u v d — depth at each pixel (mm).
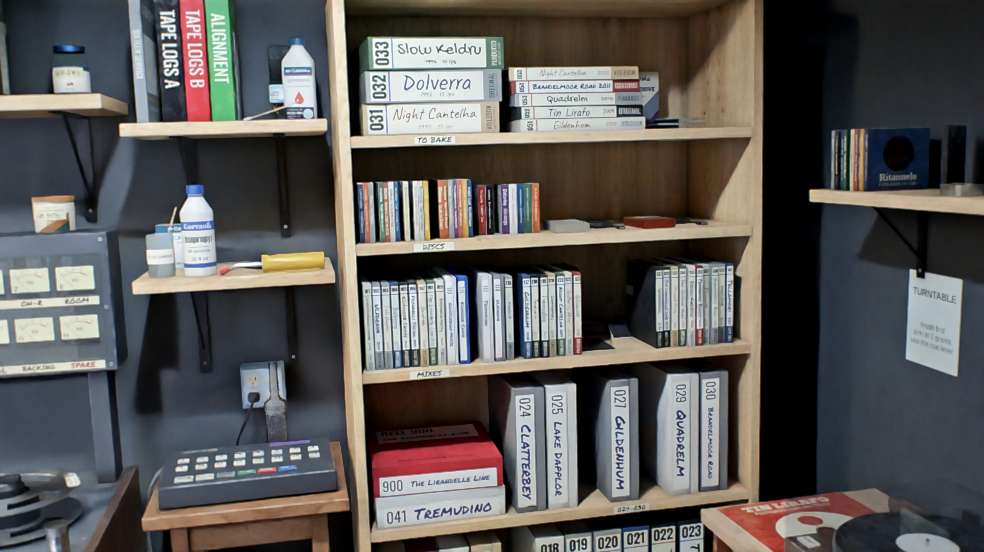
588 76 1922
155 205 2117
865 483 2168
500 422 2137
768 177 2433
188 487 1829
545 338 1980
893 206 1680
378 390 2255
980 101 1731
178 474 1894
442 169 2220
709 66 2191
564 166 2283
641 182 2331
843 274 2210
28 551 1647
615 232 1966
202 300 2160
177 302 2155
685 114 2333
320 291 2222
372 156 2181
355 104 2079
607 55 2271
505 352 1984
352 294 1859
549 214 2291
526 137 1898
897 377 2028
